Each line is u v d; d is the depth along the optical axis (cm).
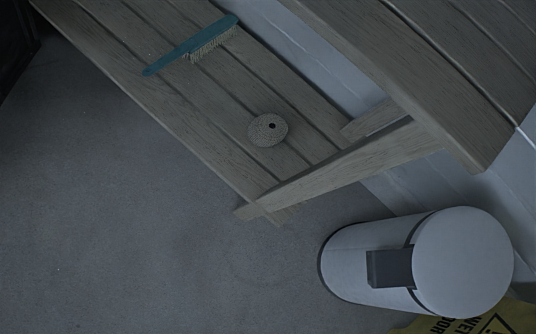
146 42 93.8
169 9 97.7
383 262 75.2
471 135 38.1
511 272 80.6
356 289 97.3
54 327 91.7
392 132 43.8
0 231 93.8
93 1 92.7
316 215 118.2
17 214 96.2
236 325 104.3
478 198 96.0
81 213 101.0
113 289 98.4
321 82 103.2
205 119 93.0
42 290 93.3
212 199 111.3
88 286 96.9
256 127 88.4
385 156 47.9
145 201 106.3
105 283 98.2
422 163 101.1
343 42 37.0
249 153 94.2
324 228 117.9
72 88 108.1
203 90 94.6
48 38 109.4
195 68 95.5
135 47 92.7
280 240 113.5
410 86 37.4
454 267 76.1
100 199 103.2
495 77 41.4
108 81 111.4
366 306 115.3
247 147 94.0
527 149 74.7
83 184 102.9
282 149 96.2
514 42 44.4
